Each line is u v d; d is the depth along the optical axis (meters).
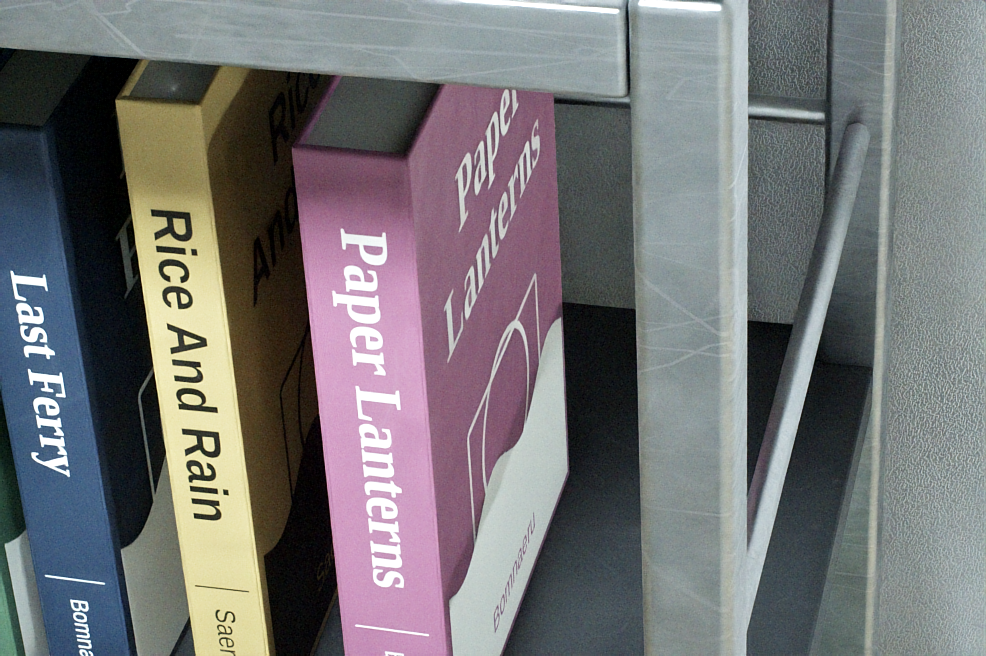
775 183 0.924
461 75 0.556
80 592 0.776
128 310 0.757
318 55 0.561
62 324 0.723
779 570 0.839
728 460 0.595
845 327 0.908
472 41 0.551
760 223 0.934
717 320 0.574
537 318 0.811
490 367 0.763
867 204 0.880
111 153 0.733
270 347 0.750
